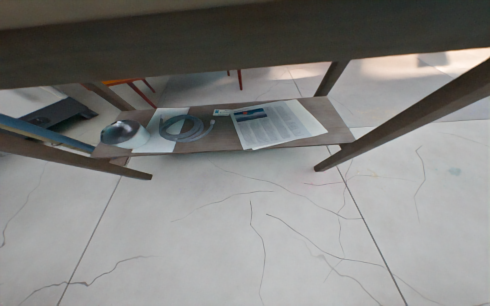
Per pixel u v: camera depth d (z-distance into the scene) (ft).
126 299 1.632
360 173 2.303
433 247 1.701
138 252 1.892
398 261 1.651
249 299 1.559
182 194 2.317
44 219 2.244
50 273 1.829
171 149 1.641
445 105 0.751
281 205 2.105
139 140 1.610
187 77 4.619
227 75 4.502
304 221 1.961
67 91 4.663
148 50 0.456
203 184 2.392
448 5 0.376
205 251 1.844
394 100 3.255
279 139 1.606
